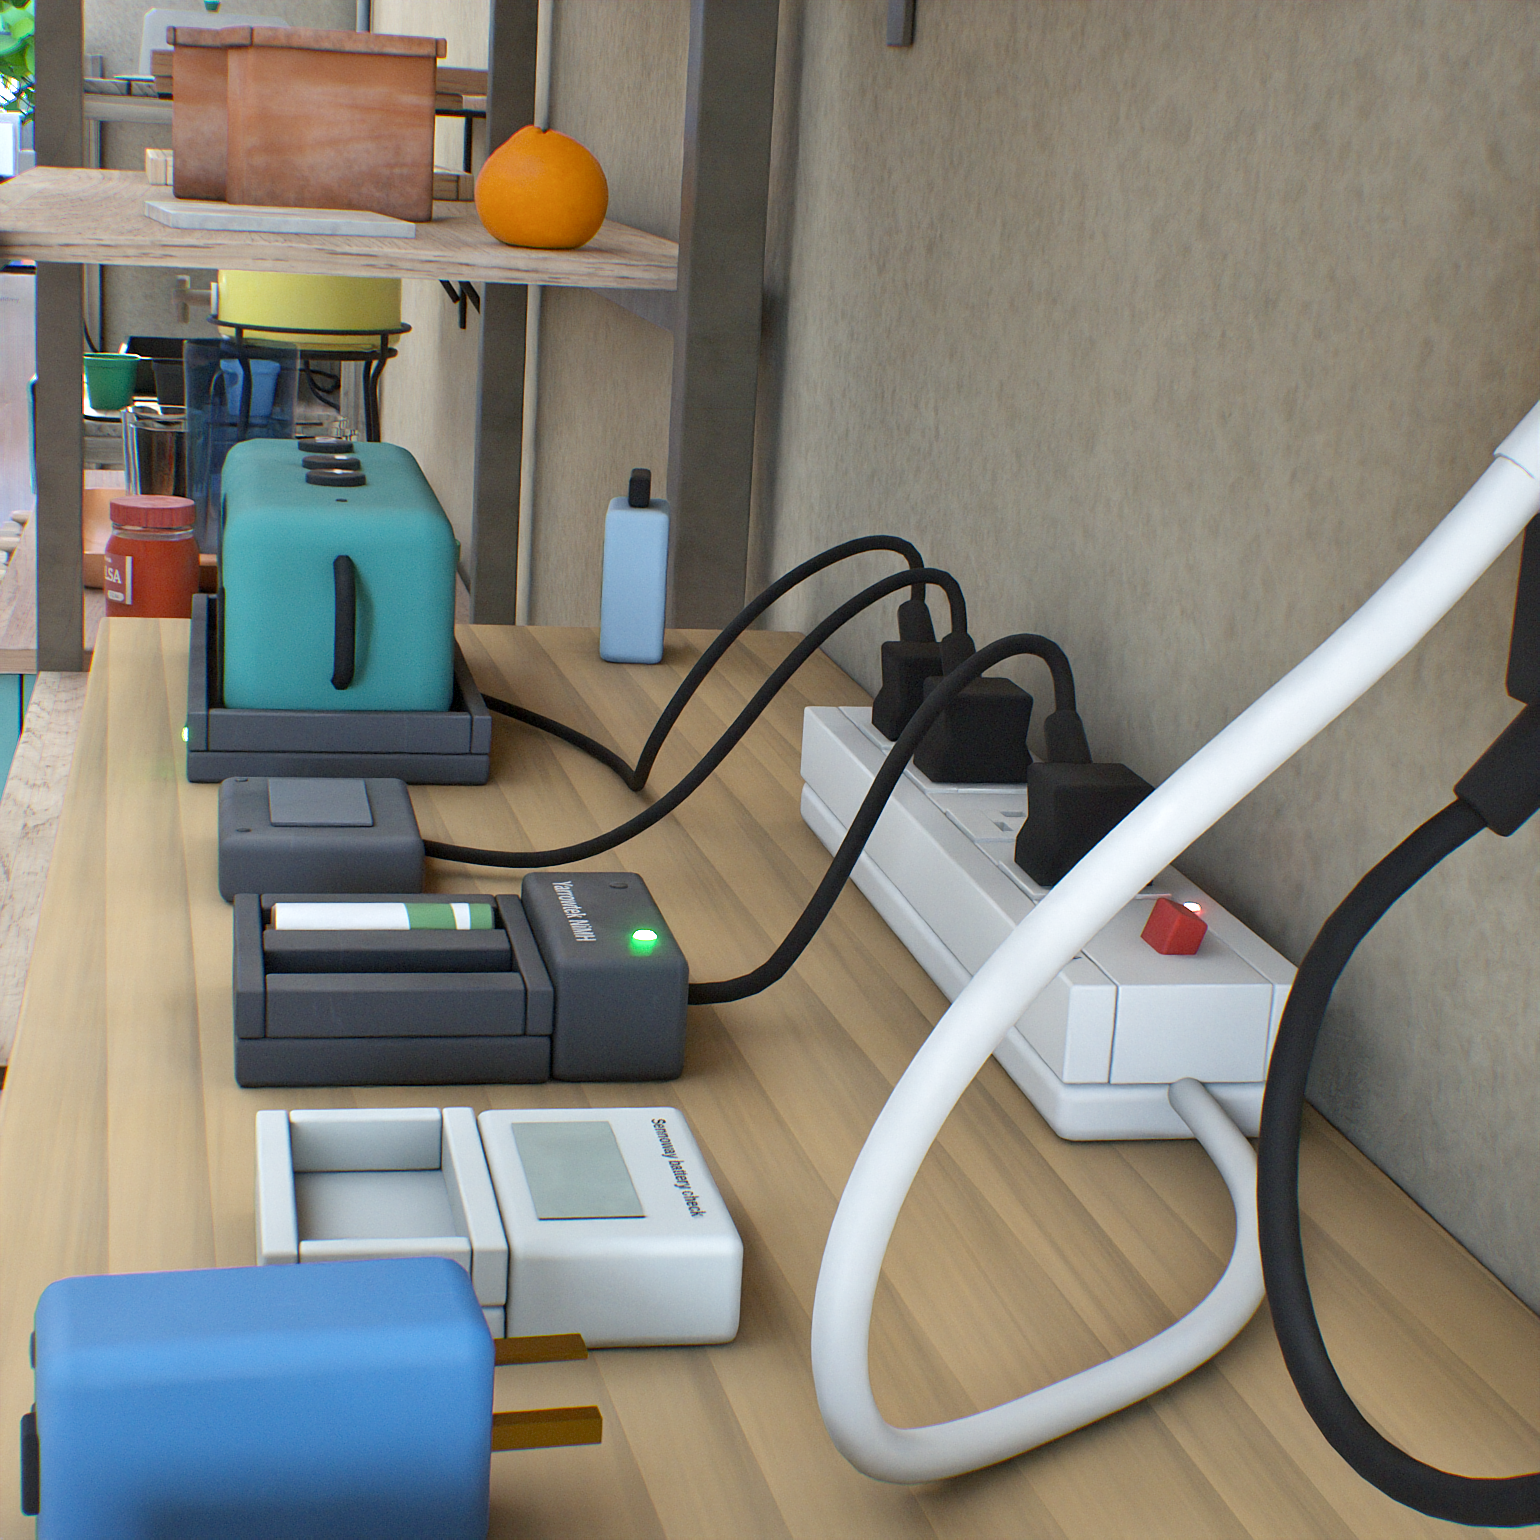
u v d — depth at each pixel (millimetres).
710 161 1114
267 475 862
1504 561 509
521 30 1922
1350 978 575
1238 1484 420
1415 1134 543
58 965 631
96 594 2268
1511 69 508
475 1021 566
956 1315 474
